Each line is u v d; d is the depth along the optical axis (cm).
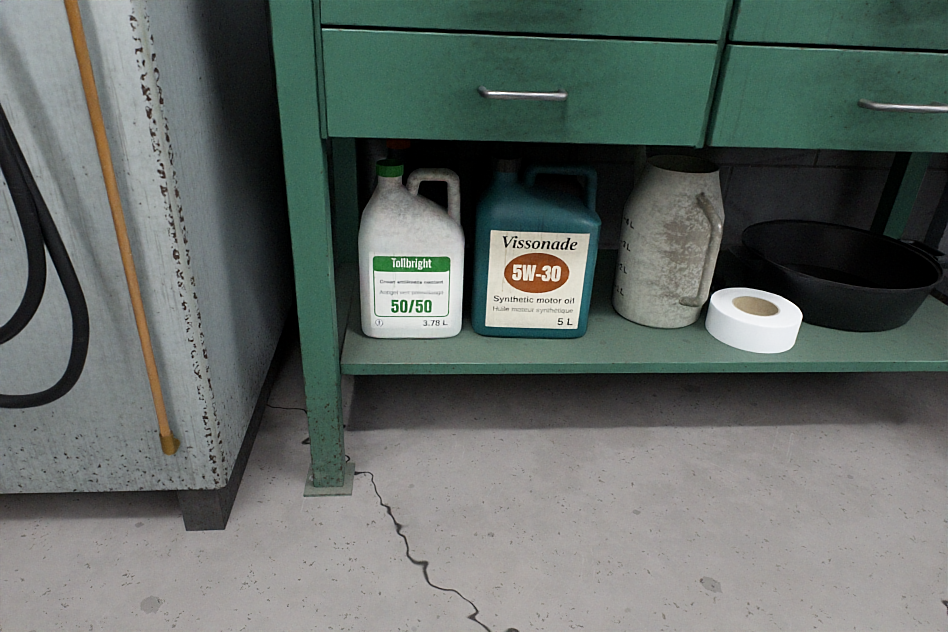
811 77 84.7
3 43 67.4
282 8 77.2
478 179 122.8
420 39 78.9
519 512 109.6
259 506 108.3
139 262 79.5
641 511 111.1
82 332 75.9
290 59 79.9
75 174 74.1
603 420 133.2
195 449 93.2
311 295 94.9
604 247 164.3
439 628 89.8
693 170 121.0
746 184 159.4
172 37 75.2
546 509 110.5
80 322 75.3
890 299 118.4
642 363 111.0
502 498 112.4
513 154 107.1
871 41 83.1
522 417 132.9
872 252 143.4
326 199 90.0
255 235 114.7
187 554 99.0
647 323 121.5
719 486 117.4
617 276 124.4
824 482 119.6
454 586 96.0
